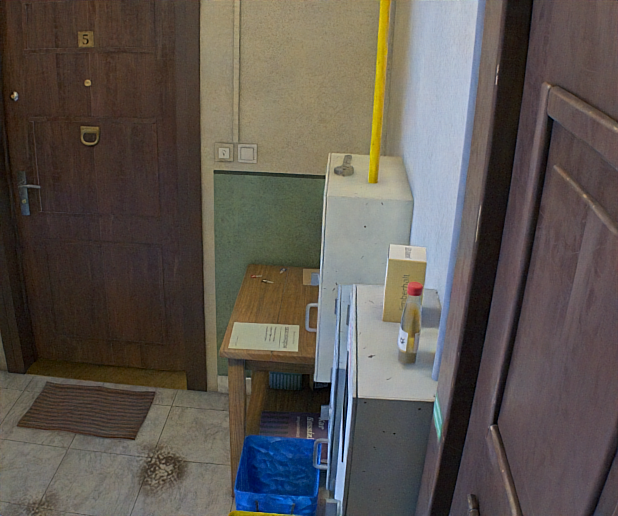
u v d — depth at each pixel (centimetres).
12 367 348.0
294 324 262.0
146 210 321.6
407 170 191.4
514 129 64.9
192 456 298.8
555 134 51.3
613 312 37.2
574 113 44.8
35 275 340.6
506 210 68.1
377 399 93.6
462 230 77.1
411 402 93.4
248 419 290.3
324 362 192.5
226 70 278.3
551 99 50.1
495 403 63.7
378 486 100.3
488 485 66.9
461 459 81.5
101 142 308.7
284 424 286.9
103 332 352.1
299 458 239.9
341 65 274.5
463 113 106.8
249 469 242.3
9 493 267.4
